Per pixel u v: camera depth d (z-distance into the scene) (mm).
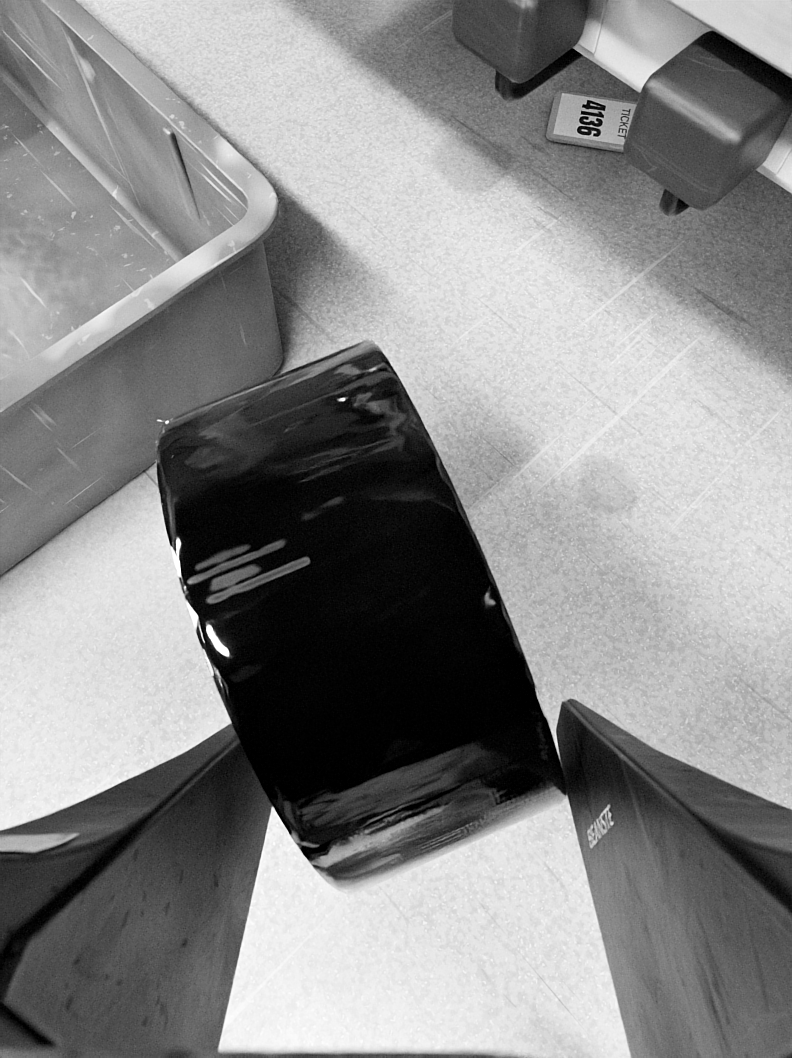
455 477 367
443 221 426
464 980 289
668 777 95
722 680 329
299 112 459
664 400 381
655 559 350
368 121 455
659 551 351
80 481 335
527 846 306
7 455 287
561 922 295
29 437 288
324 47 480
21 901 59
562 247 418
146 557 355
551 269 412
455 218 427
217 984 108
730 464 367
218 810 106
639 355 391
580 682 330
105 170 432
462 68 471
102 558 355
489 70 469
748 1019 70
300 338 399
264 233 281
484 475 367
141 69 313
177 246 412
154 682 333
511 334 397
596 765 119
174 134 306
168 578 351
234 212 309
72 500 342
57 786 318
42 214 428
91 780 318
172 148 312
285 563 115
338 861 126
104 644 340
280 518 118
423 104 460
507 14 171
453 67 471
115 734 325
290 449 125
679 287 406
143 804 87
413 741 117
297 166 443
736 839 73
